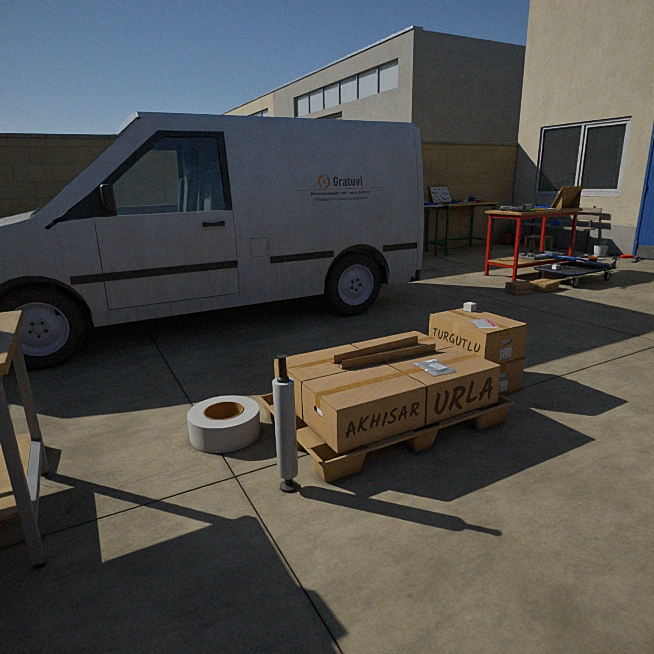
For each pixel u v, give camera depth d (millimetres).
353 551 1755
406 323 4515
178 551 1774
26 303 3412
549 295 5441
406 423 2296
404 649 1382
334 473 2146
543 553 1722
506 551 1736
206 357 3756
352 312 4768
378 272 4795
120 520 1946
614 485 2089
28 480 1886
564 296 5380
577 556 1704
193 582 1634
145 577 1659
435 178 8652
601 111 7856
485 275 6608
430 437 2379
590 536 1797
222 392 3120
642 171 7449
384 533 1841
